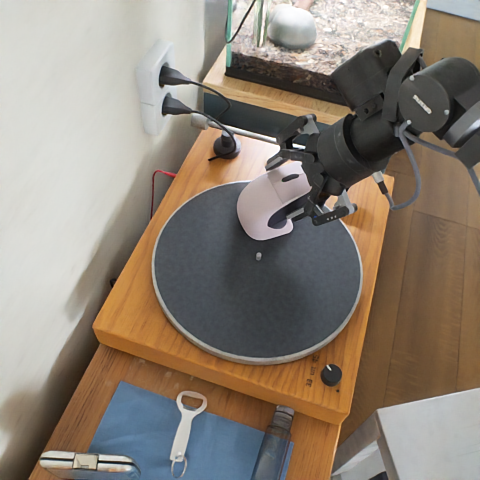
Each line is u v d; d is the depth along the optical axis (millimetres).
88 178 628
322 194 625
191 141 1017
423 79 422
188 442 624
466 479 654
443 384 1327
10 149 459
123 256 830
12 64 426
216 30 959
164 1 690
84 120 576
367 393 1300
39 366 644
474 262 1578
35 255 557
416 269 1548
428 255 1584
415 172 481
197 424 638
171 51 708
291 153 618
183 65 840
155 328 637
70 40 500
